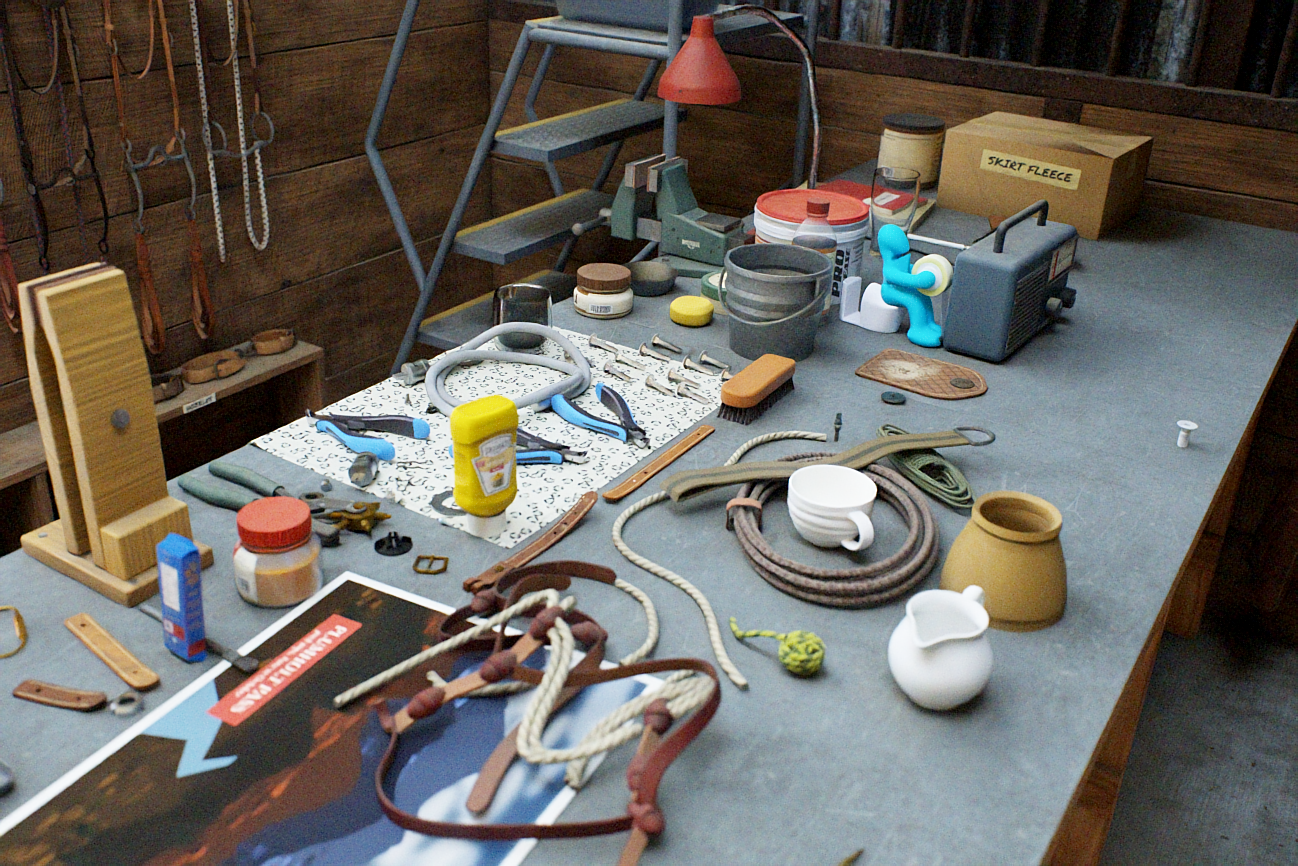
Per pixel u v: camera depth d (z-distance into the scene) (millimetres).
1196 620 2797
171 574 1055
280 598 1160
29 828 903
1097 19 2642
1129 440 1570
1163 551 1325
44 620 1135
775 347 1739
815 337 1851
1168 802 2332
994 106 2739
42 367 1113
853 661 1126
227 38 2706
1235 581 2821
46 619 1137
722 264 2077
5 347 2460
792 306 1702
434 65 3282
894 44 2829
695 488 1352
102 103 2494
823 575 1199
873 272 2140
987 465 1492
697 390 1657
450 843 905
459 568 1241
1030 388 1709
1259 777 2405
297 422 1515
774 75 3003
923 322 1830
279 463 1427
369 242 3258
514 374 1682
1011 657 1141
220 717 1021
